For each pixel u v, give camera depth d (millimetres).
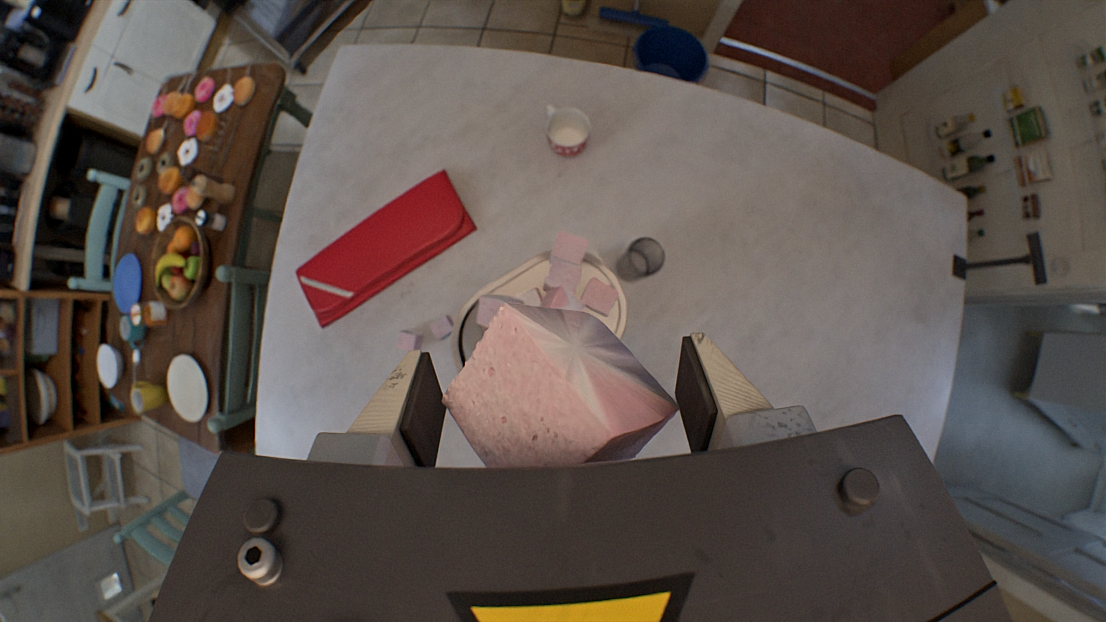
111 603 1452
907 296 899
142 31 1119
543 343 96
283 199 1736
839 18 1761
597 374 100
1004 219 999
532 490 53
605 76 896
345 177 891
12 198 737
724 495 51
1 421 797
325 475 54
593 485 54
